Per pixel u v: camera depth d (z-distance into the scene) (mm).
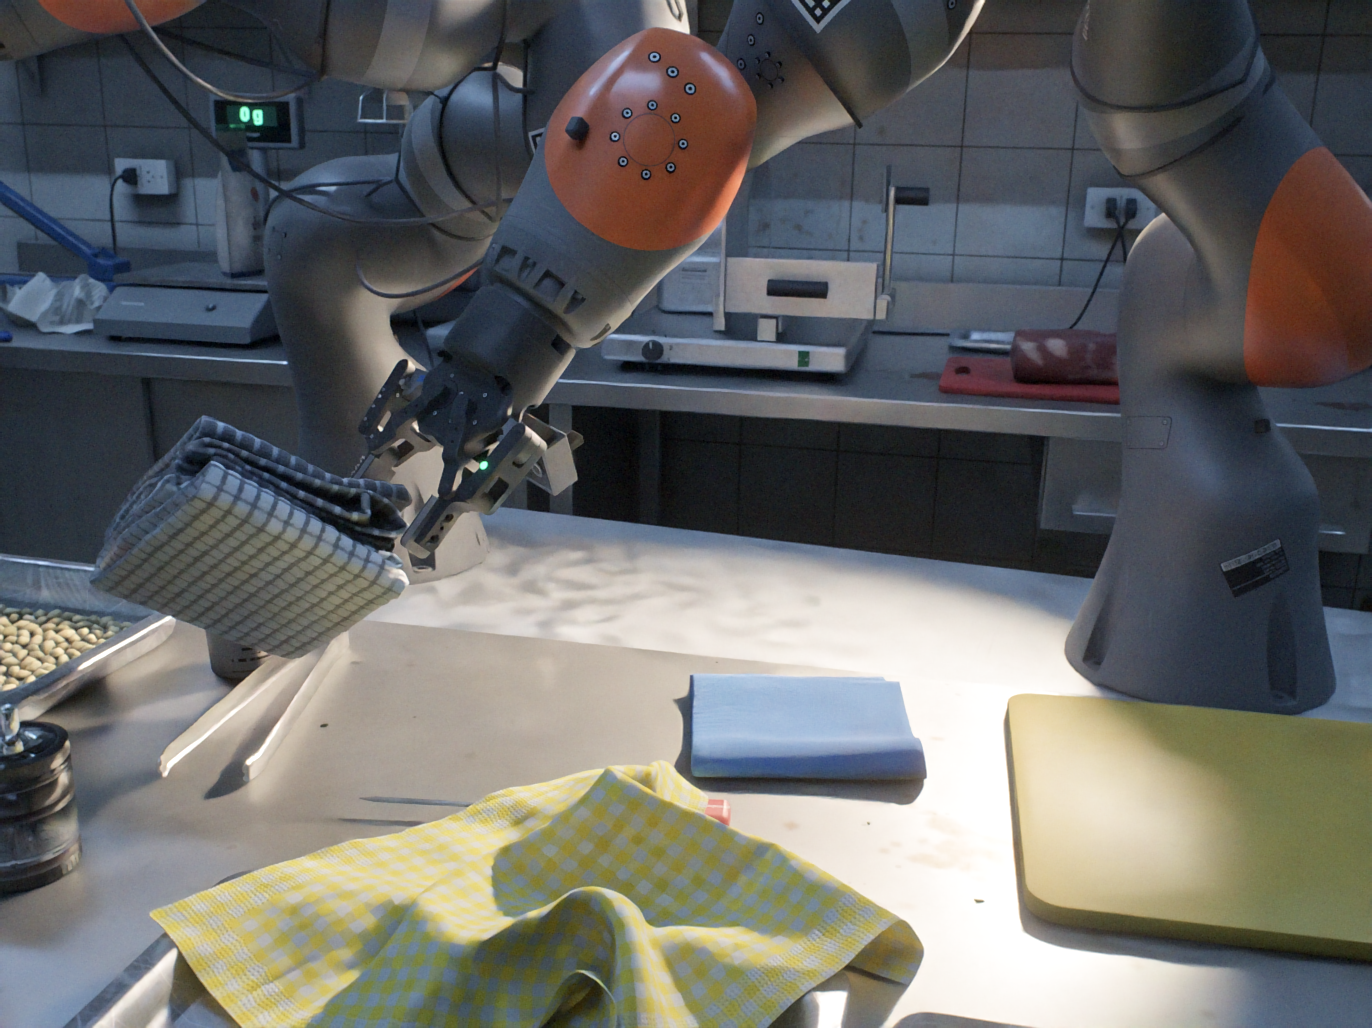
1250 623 1183
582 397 2118
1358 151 2402
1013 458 2686
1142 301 1199
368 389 1437
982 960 676
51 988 641
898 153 2576
